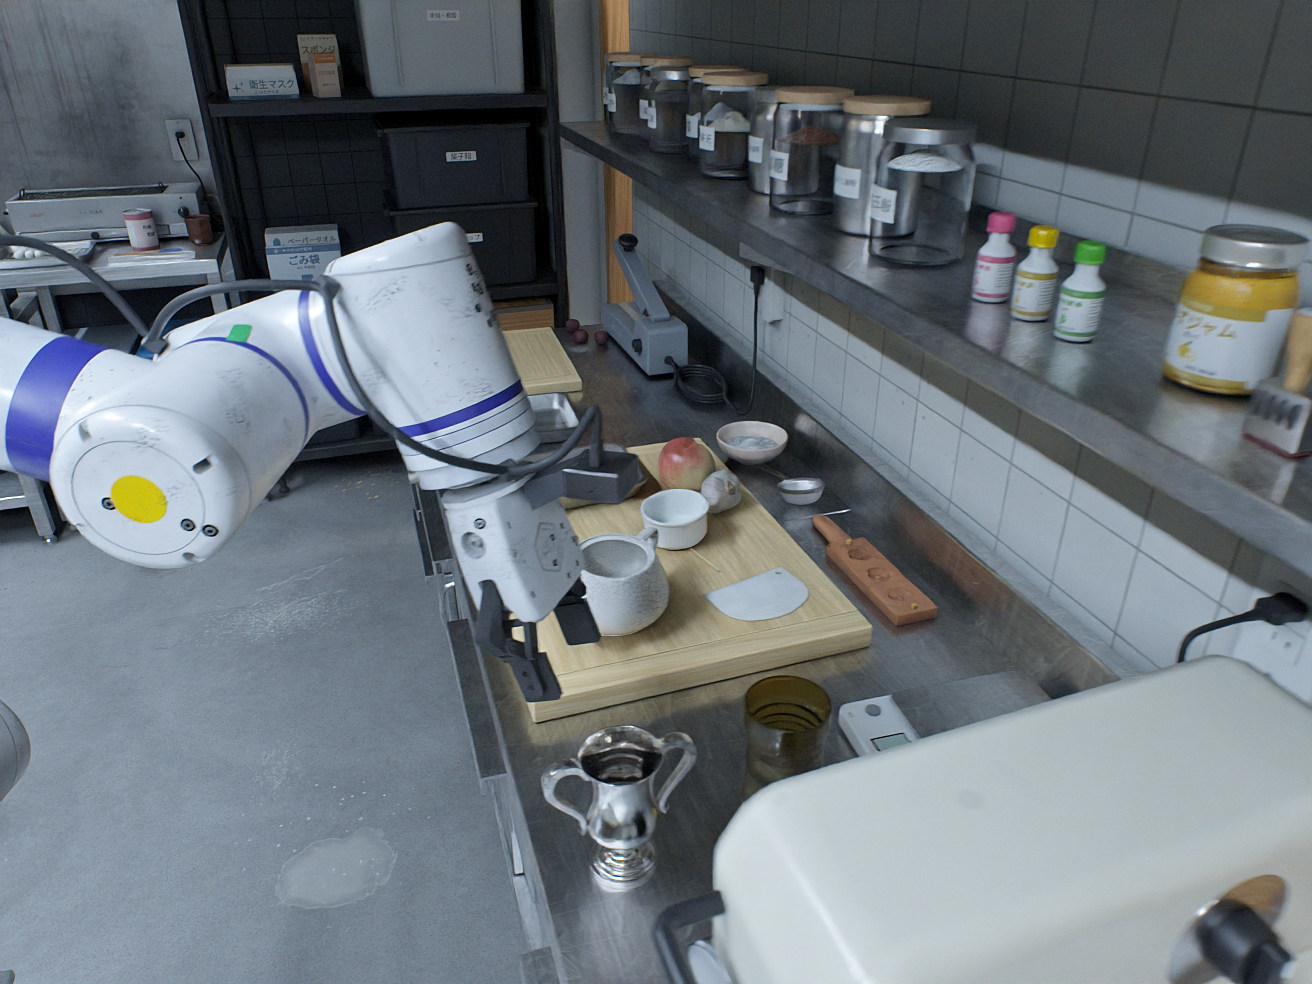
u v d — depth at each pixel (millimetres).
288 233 3058
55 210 2775
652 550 1097
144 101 2948
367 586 2679
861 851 407
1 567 2763
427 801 1970
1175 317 654
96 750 2100
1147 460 586
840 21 1312
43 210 2766
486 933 1695
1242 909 427
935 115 1138
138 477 515
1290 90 715
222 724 2175
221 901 1753
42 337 550
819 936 382
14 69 2812
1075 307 726
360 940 1682
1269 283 604
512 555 684
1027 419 1059
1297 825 423
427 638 2465
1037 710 488
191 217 2854
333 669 2352
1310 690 743
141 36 2874
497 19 2789
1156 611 919
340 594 2643
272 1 2938
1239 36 748
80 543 2883
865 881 393
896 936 371
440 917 1724
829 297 1461
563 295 3185
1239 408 623
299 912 1733
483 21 2779
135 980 1613
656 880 826
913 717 967
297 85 2752
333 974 1624
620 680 1018
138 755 2087
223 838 1883
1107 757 455
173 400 524
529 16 3184
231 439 535
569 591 789
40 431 531
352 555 2825
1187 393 646
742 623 1110
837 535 1321
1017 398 695
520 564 690
